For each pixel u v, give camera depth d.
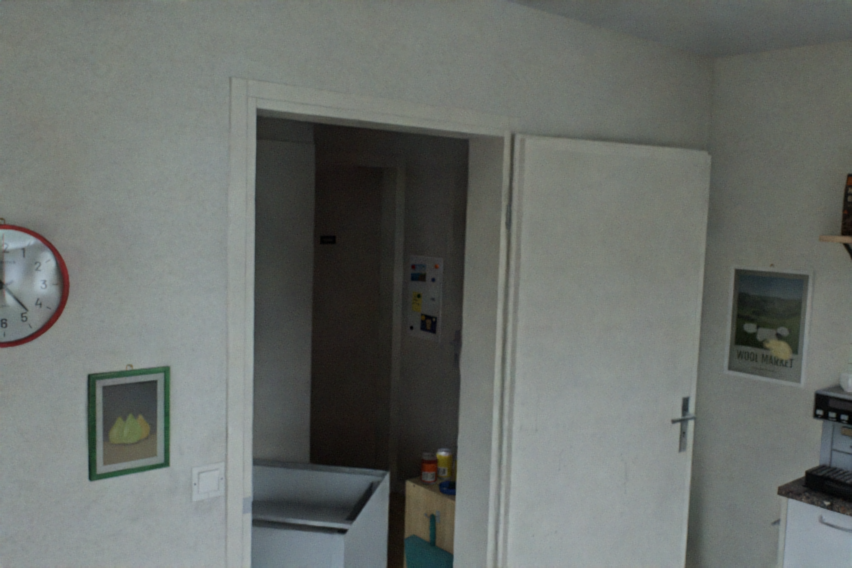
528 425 2.723
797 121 3.136
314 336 4.817
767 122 3.227
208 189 1.991
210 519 2.080
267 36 2.055
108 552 1.915
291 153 3.770
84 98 1.783
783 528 2.767
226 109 2.002
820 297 3.095
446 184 4.702
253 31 2.029
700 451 3.511
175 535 2.022
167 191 1.924
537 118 2.731
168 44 1.892
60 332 1.797
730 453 3.404
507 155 2.635
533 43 2.684
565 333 2.768
